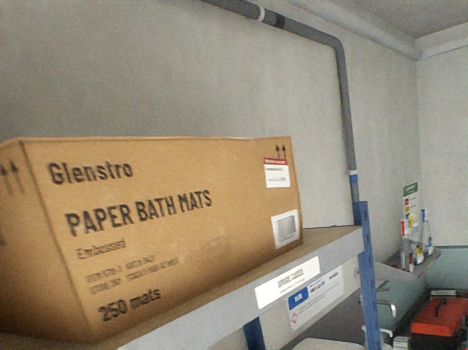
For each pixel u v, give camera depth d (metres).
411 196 2.341
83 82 0.711
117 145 0.388
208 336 0.449
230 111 1.030
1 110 0.609
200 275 0.491
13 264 0.390
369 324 0.904
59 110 0.679
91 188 0.365
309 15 1.323
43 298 0.386
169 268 0.447
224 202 0.524
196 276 0.485
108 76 0.749
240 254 0.558
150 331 0.385
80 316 0.368
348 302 1.679
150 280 0.426
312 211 1.401
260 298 0.525
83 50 0.708
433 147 2.401
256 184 0.586
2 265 0.402
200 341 0.439
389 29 1.927
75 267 0.355
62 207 0.344
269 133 1.172
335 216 1.549
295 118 1.283
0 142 0.610
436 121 2.341
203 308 0.440
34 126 0.648
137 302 0.414
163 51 0.849
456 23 2.085
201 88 0.943
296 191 0.689
